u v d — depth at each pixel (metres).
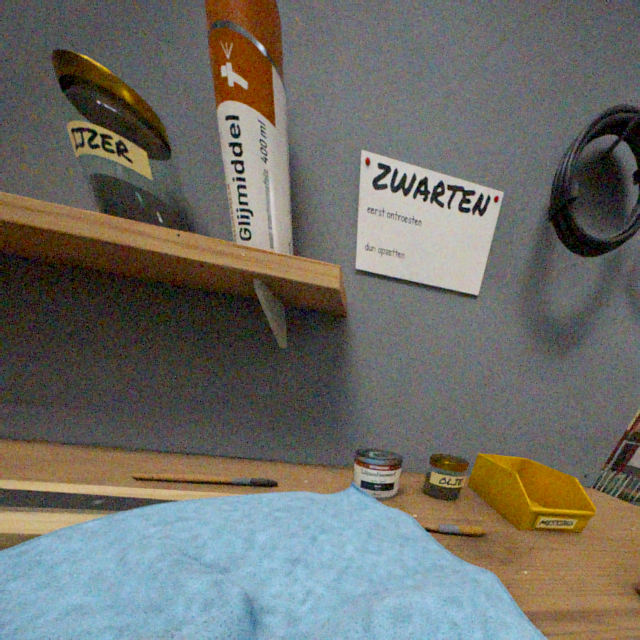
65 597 0.136
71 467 0.305
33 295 0.299
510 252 0.328
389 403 0.410
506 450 0.479
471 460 0.482
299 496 0.264
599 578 0.223
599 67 0.259
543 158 0.288
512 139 0.278
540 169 0.292
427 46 0.241
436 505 0.337
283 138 0.226
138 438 0.395
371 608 0.125
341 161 0.272
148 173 0.217
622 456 5.183
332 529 0.225
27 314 0.307
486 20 0.237
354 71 0.244
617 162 0.296
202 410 0.385
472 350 0.383
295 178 0.275
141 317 0.321
